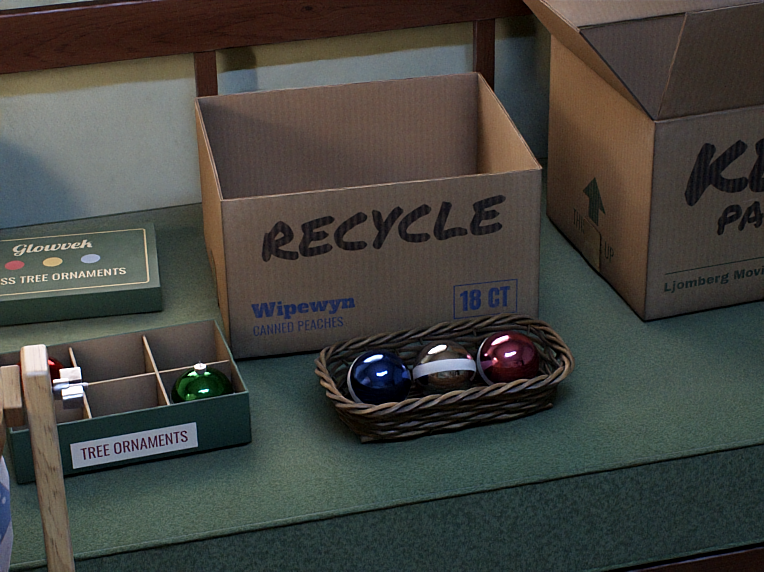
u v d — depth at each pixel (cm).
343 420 188.9
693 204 203.3
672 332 207.1
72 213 248.1
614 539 192.2
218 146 222.8
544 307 213.4
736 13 187.9
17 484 183.4
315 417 193.3
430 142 227.9
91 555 175.9
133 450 184.6
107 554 176.3
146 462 186.6
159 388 189.3
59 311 211.7
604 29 223.6
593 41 223.9
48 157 243.4
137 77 241.3
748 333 206.7
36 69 231.1
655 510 191.8
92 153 244.7
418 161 228.9
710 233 205.9
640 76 228.2
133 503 180.1
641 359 202.0
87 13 229.3
